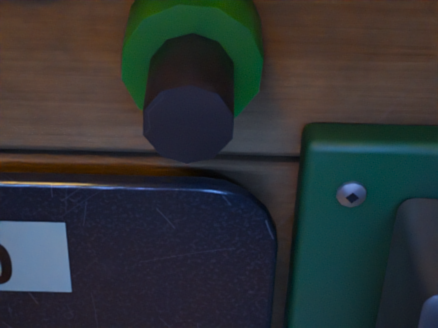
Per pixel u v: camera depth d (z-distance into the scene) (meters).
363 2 0.204
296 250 0.234
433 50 0.211
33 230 0.221
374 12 0.205
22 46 0.211
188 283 0.232
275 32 0.209
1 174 0.216
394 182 0.219
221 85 0.171
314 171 0.218
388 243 0.231
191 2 0.182
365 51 0.211
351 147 0.214
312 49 0.211
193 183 0.215
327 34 0.209
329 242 0.231
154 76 0.176
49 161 0.232
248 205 0.217
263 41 0.210
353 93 0.218
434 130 0.219
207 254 0.226
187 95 0.167
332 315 0.247
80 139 0.227
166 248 0.225
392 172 0.218
